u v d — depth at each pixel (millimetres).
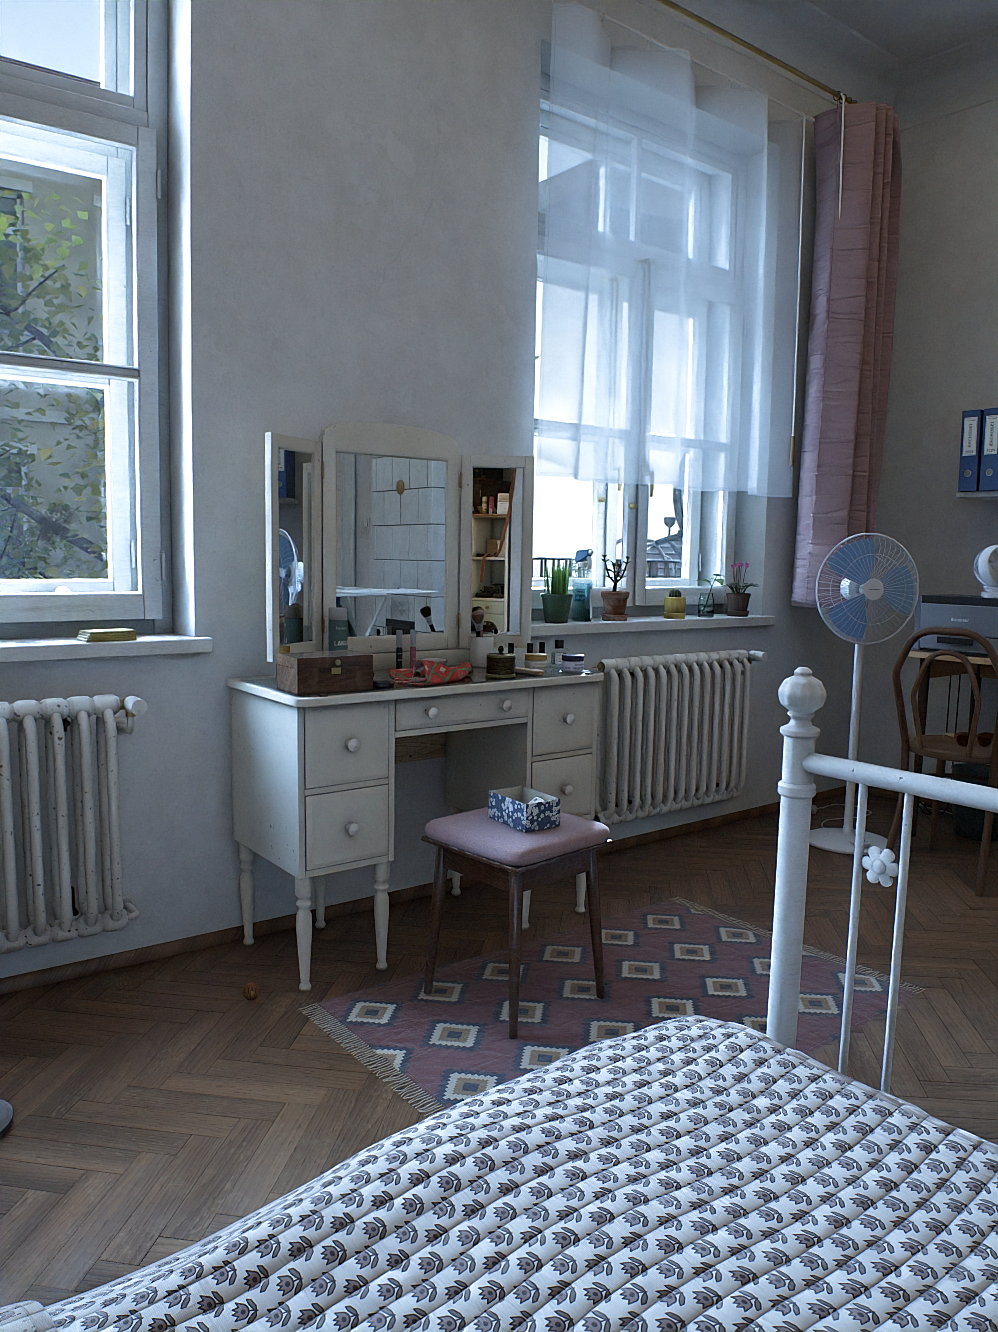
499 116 2957
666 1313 649
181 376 2520
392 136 2740
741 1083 943
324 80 2595
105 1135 1764
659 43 3229
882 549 4412
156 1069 2002
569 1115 882
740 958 2616
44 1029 2154
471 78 2880
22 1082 1932
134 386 2512
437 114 2822
